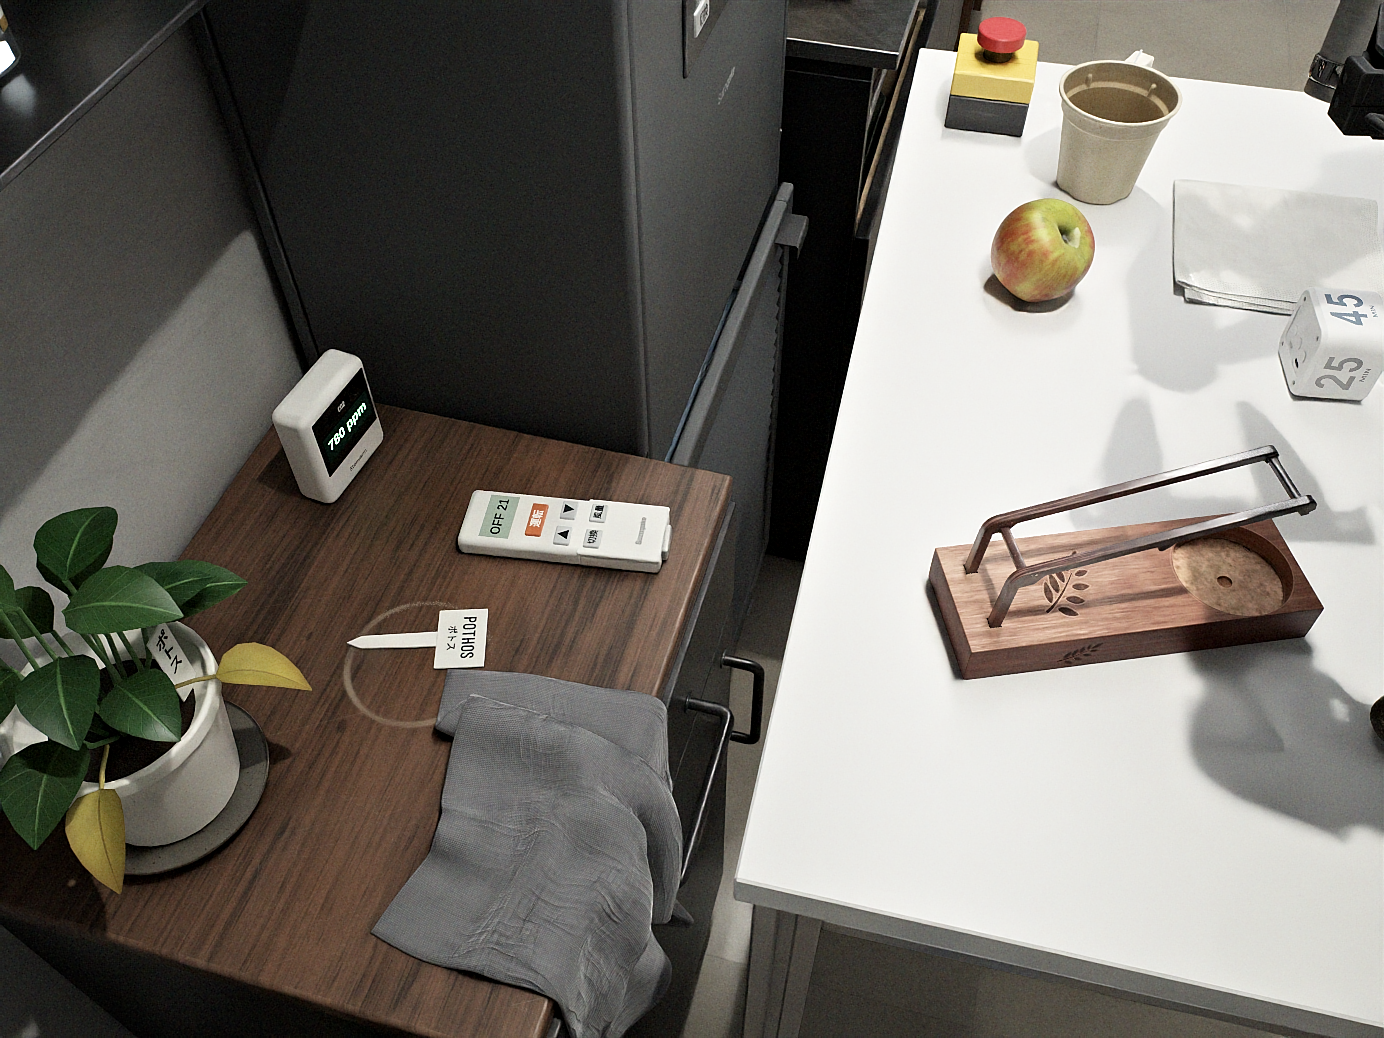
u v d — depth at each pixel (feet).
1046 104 3.523
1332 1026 1.895
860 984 4.849
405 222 2.733
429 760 2.515
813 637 2.319
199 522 2.952
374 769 2.502
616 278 2.686
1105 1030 4.730
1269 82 9.196
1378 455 2.619
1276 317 2.912
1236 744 2.166
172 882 2.346
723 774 4.104
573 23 2.237
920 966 4.894
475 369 3.049
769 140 3.961
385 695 2.617
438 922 2.285
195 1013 2.674
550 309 2.816
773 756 2.154
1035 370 2.796
